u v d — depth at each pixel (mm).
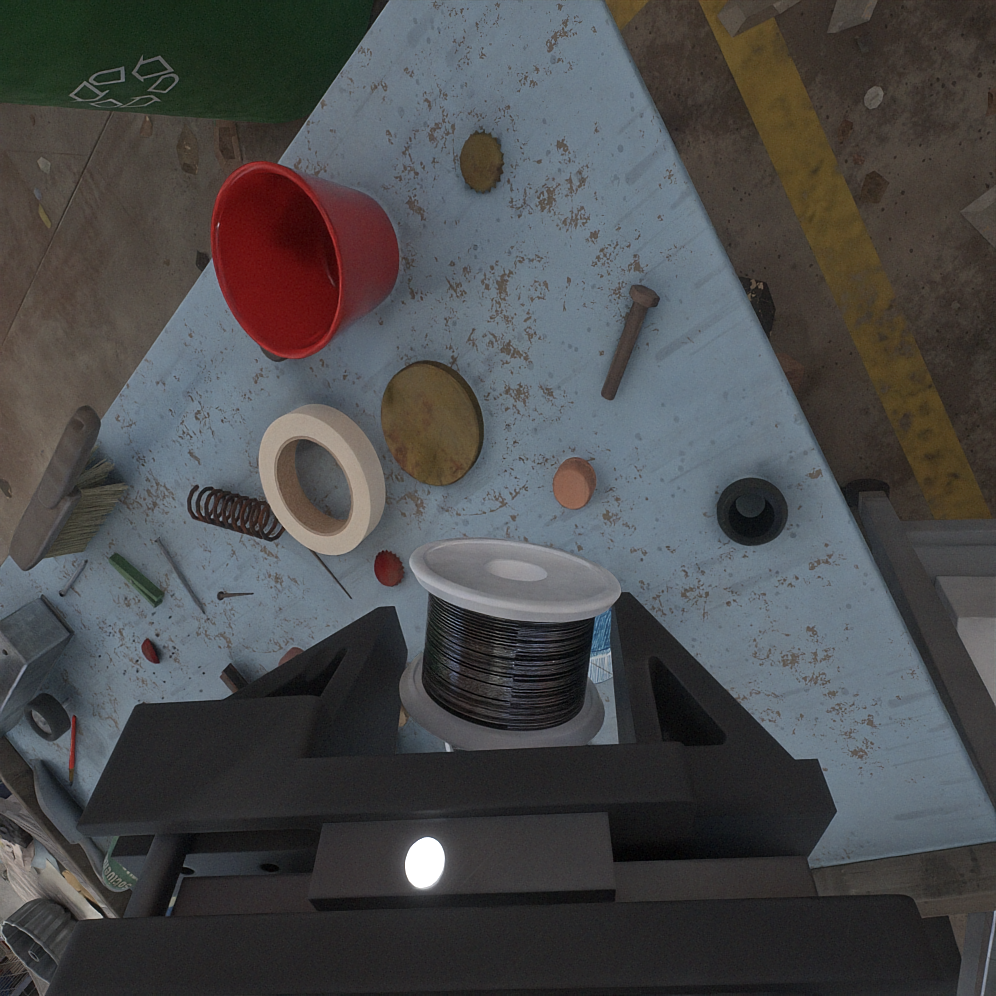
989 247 891
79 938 68
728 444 369
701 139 969
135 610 680
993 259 894
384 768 79
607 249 351
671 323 354
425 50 345
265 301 372
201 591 621
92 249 1530
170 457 559
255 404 496
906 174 893
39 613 729
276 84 995
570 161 340
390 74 357
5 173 1538
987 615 790
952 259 912
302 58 986
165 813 77
